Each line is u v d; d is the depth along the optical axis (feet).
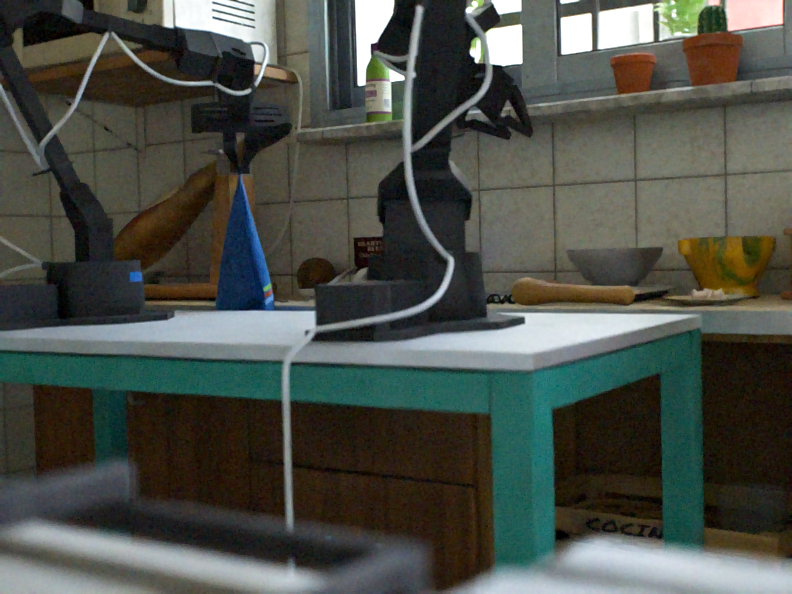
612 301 4.747
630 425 5.814
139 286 4.726
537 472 2.812
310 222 7.045
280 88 7.135
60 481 1.046
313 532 0.967
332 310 3.319
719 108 5.483
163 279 7.856
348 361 3.097
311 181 7.023
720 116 5.482
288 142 7.093
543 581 0.838
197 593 1.089
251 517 6.012
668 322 3.779
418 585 0.912
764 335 4.394
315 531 0.970
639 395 5.777
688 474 4.047
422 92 3.458
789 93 5.060
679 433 4.058
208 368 3.395
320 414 5.676
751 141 5.399
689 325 3.988
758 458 5.431
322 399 3.162
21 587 1.124
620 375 3.370
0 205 8.019
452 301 3.675
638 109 5.505
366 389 3.076
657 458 5.736
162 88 7.103
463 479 5.189
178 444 6.298
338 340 3.285
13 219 8.114
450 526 5.244
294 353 3.098
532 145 6.097
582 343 3.082
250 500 6.005
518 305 4.967
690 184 5.588
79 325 4.443
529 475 2.806
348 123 6.780
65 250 8.470
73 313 4.563
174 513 1.059
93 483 1.078
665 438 4.088
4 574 1.173
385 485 5.456
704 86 5.198
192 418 6.221
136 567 1.138
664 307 4.498
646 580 0.842
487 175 6.272
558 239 6.033
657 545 4.972
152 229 6.823
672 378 4.062
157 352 3.502
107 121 8.118
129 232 6.874
